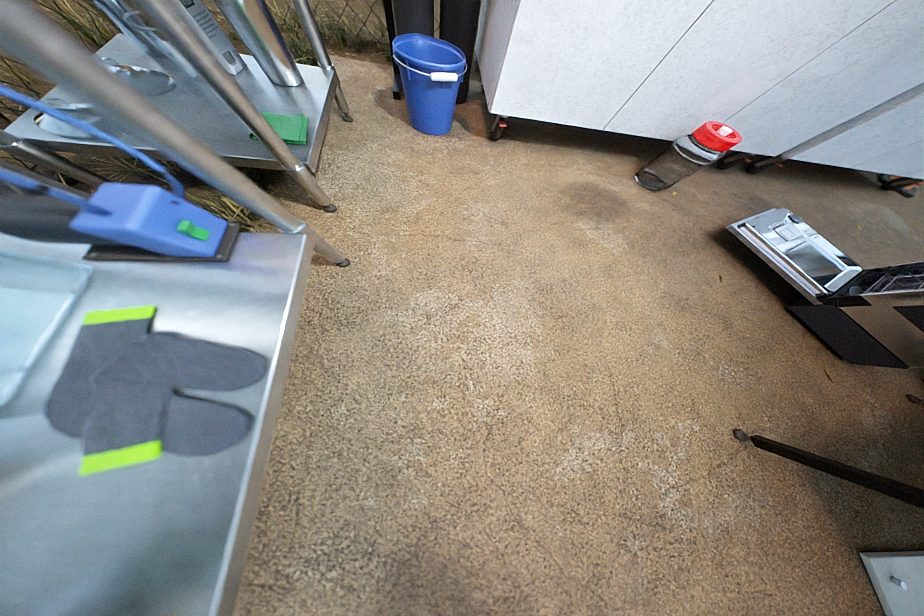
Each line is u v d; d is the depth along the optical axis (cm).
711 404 54.5
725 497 46.3
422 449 40.3
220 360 24.4
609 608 36.1
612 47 52.1
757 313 70.5
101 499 19.3
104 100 13.8
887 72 61.0
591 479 43.2
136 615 17.3
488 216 66.6
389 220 59.5
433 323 50.2
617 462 45.3
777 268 69.6
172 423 21.7
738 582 40.7
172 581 18.2
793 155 92.8
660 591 38.2
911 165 103.0
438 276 55.3
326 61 56.0
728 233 85.6
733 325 66.5
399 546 34.7
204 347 24.7
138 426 20.8
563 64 55.1
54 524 18.3
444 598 33.2
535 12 45.5
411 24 64.0
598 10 45.7
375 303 49.6
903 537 49.6
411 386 44.1
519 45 50.8
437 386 45.0
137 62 46.1
